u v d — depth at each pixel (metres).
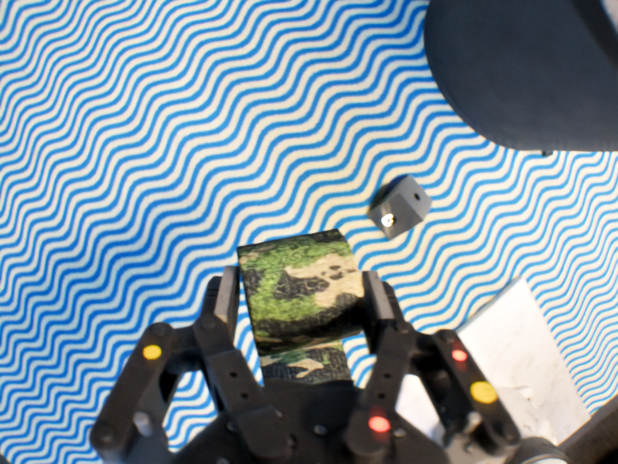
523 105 0.265
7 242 0.394
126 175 0.394
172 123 0.389
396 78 0.394
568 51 0.175
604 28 0.146
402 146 0.402
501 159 0.408
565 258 0.427
